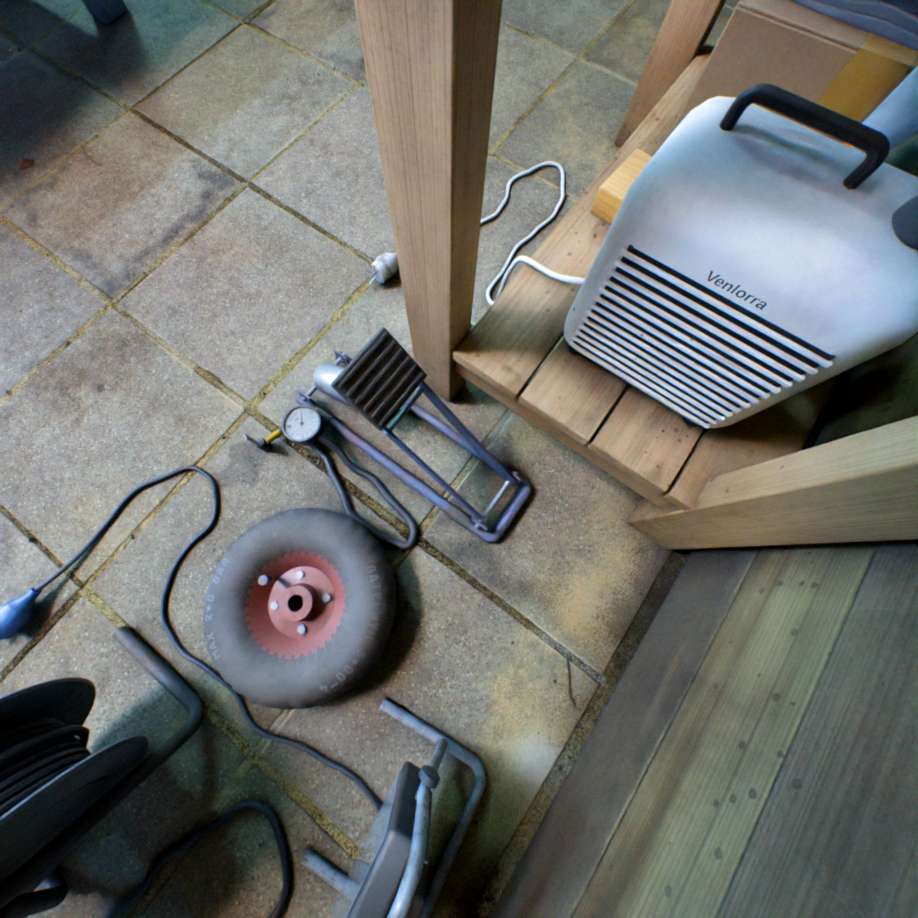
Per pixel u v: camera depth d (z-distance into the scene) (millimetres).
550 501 579
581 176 750
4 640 534
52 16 893
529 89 815
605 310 361
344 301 678
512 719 503
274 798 482
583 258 503
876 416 385
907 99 315
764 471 339
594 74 826
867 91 377
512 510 558
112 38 870
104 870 465
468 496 583
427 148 248
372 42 214
